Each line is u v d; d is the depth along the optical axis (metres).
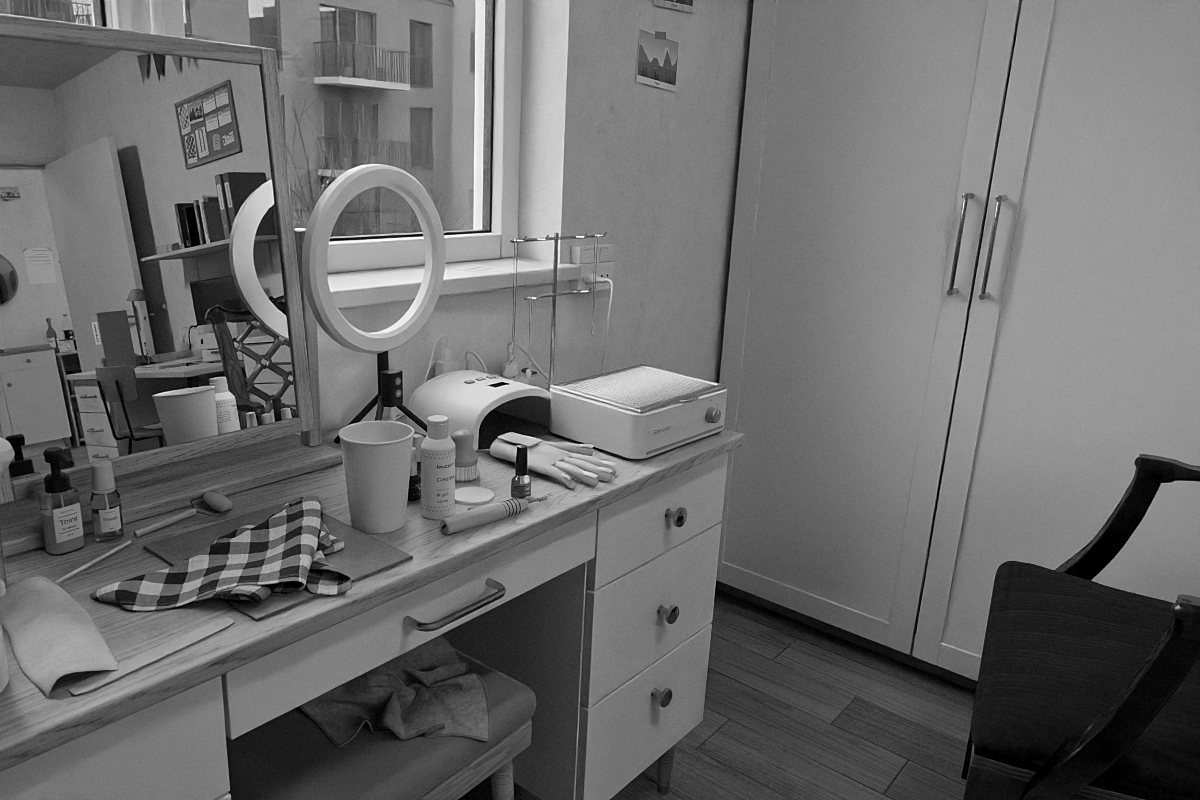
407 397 1.535
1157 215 1.661
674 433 1.391
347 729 1.165
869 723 1.980
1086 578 1.635
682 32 1.924
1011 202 1.808
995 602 1.537
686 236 2.106
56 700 0.725
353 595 0.914
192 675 0.781
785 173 2.114
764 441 2.288
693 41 1.962
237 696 0.848
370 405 1.294
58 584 0.905
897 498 2.089
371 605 0.928
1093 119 1.697
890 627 2.153
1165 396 1.708
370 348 1.228
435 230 1.298
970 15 1.798
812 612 2.284
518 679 1.437
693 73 1.988
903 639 2.138
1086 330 1.772
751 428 2.305
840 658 2.232
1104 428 1.785
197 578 0.914
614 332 1.963
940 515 2.023
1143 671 1.082
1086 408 1.799
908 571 2.097
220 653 0.802
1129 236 1.696
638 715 1.475
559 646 1.360
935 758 1.875
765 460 2.297
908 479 2.063
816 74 2.021
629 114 1.843
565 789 1.414
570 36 1.658
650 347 2.086
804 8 2.010
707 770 1.802
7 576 0.916
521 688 1.280
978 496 1.969
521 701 1.261
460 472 1.226
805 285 2.135
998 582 1.612
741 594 2.500
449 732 1.172
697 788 1.749
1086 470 1.820
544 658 1.387
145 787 0.793
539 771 1.447
